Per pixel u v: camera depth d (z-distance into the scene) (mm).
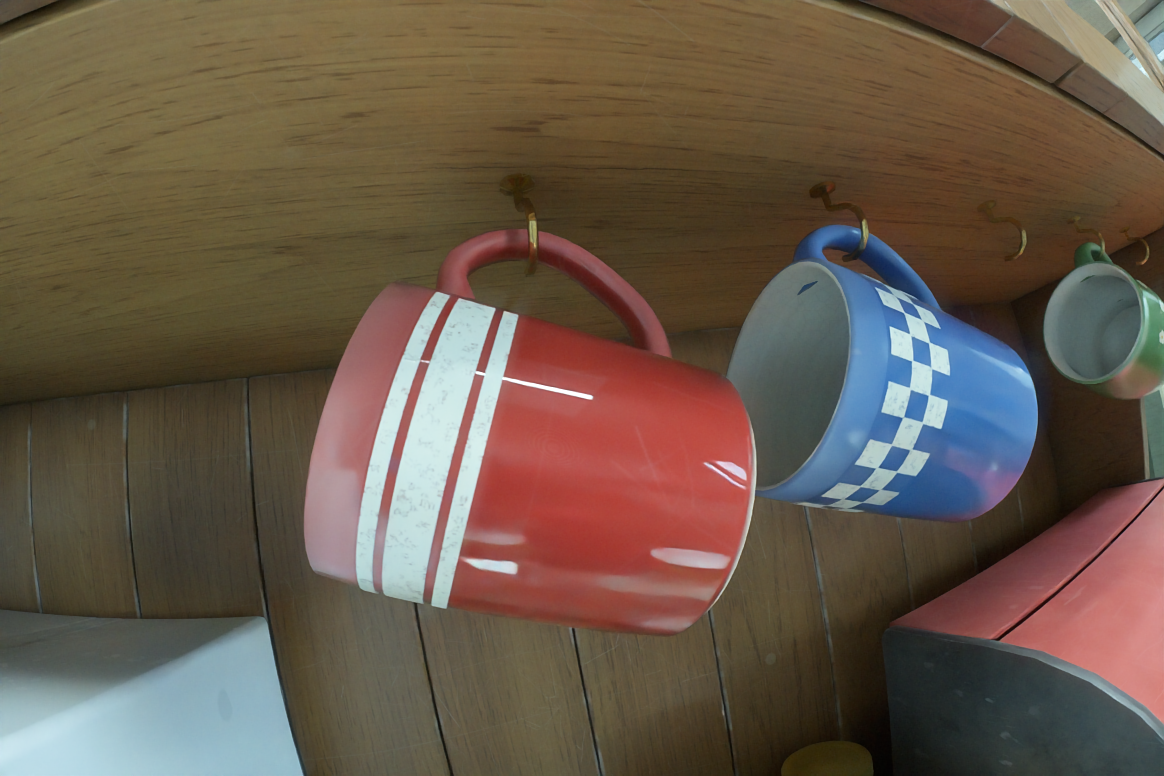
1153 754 97
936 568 384
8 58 60
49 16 60
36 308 157
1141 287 211
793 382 208
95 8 63
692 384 125
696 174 181
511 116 136
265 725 197
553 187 175
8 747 50
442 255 208
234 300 204
